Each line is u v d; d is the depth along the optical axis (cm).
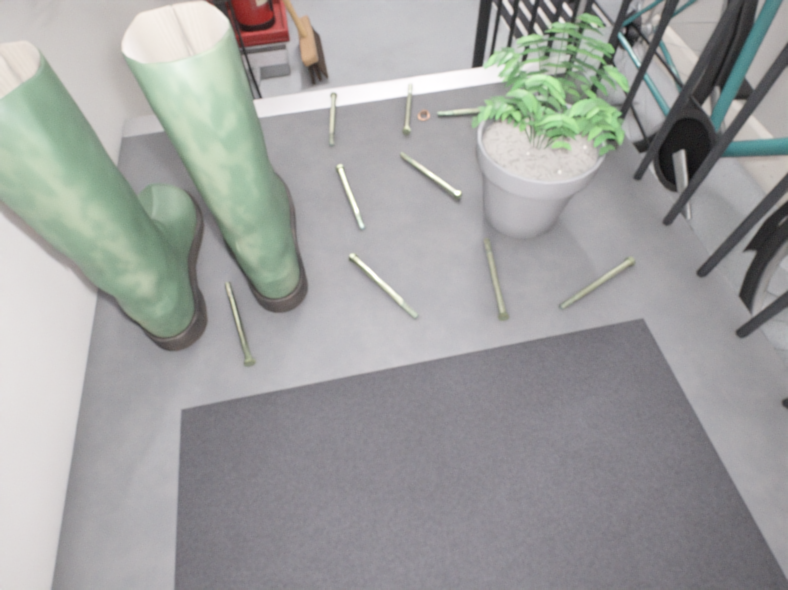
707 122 109.4
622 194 76.3
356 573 48.7
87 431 57.7
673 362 60.8
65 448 55.7
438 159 81.4
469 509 51.7
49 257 59.3
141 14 40.7
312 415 57.6
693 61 165.4
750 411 57.3
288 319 65.4
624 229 72.5
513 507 51.7
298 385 60.3
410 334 63.8
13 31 60.4
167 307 56.1
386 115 87.9
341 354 62.4
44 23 68.0
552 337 62.8
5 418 47.5
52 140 36.3
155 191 71.3
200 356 62.7
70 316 61.4
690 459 53.9
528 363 60.6
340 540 50.4
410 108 87.5
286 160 82.1
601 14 201.3
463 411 57.5
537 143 63.5
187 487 53.5
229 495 53.0
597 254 70.1
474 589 47.8
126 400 59.7
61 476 54.1
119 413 58.8
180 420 58.2
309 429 56.7
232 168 43.4
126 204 46.4
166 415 58.6
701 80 114.1
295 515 51.7
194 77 35.4
